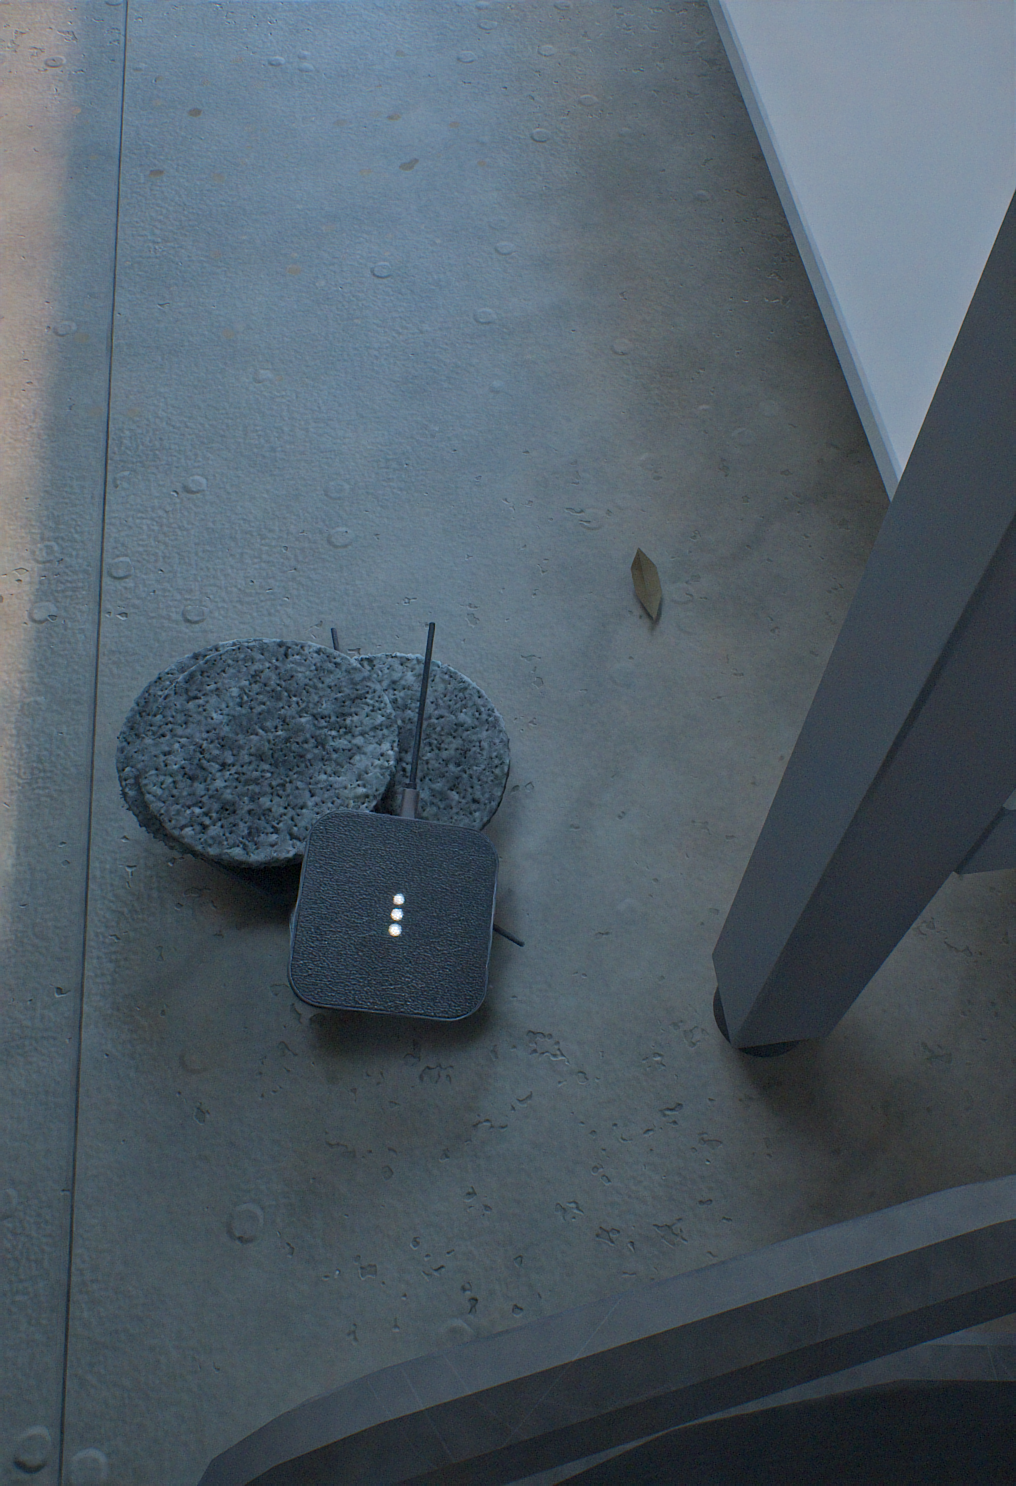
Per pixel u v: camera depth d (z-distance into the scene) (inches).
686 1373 6.12
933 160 17.30
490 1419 5.99
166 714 21.50
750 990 17.65
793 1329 6.23
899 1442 9.39
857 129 17.62
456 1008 19.76
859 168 17.18
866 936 15.48
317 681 21.91
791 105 17.88
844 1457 9.71
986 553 8.83
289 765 21.04
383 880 20.03
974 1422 8.94
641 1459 8.18
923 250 16.33
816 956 15.90
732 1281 6.39
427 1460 5.91
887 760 11.30
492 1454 5.96
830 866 13.36
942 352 15.37
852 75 18.28
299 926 19.48
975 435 8.80
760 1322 6.23
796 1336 6.21
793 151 17.34
